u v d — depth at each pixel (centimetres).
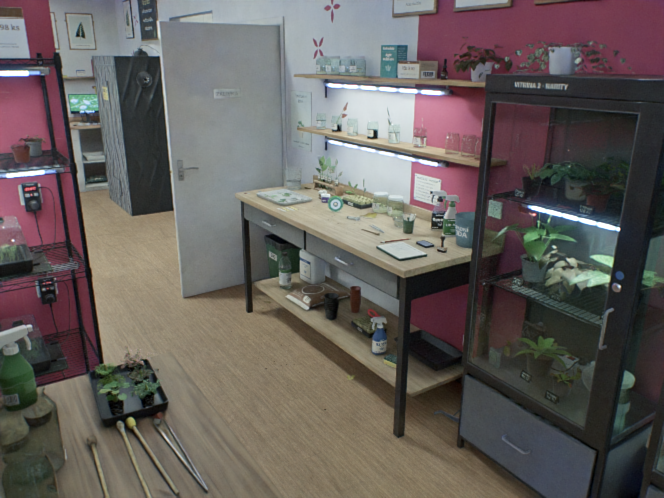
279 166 459.3
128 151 648.3
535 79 199.9
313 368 342.9
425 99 310.7
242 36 412.2
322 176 392.5
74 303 260.0
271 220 356.1
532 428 229.7
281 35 425.4
